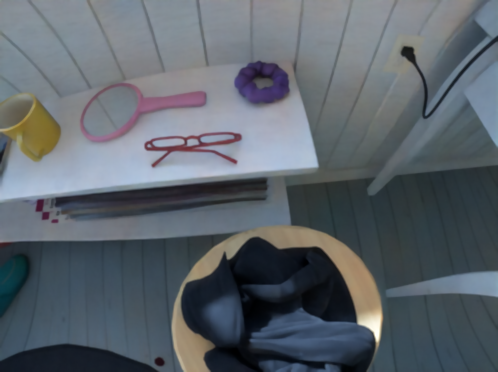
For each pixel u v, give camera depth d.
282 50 0.461
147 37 0.395
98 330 0.803
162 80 0.472
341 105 0.622
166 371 0.754
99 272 0.893
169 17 0.366
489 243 0.892
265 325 0.316
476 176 1.021
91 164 0.406
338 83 0.549
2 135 0.433
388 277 0.870
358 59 0.481
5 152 0.419
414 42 0.423
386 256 0.901
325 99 0.601
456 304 0.804
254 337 0.286
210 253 0.376
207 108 0.441
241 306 0.300
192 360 0.313
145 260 0.916
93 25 0.345
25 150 0.339
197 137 0.392
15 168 0.409
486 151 0.910
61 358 0.749
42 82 0.424
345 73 0.520
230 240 0.382
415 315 0.801
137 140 0.420
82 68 0.421
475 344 0.752
